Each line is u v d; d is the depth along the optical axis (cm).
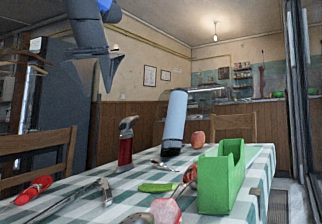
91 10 34.5
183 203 29.3
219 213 25.5
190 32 428.7
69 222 26.4
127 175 44.1
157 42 395.9
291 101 205.8
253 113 104.6
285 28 218.4
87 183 40.9
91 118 264.2
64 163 102.2
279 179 196.3
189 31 422.6
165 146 55.0
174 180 38.9
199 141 64.5
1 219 28.6
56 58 226.4
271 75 451.3
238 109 222.4
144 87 351.5
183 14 343.4
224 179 26.0
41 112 209.3
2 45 368.3
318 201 56.6
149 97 362.5
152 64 376.7
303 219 57.4
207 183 26.3
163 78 406.6
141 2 295.3
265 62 460.7
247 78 468.8
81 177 45.2
